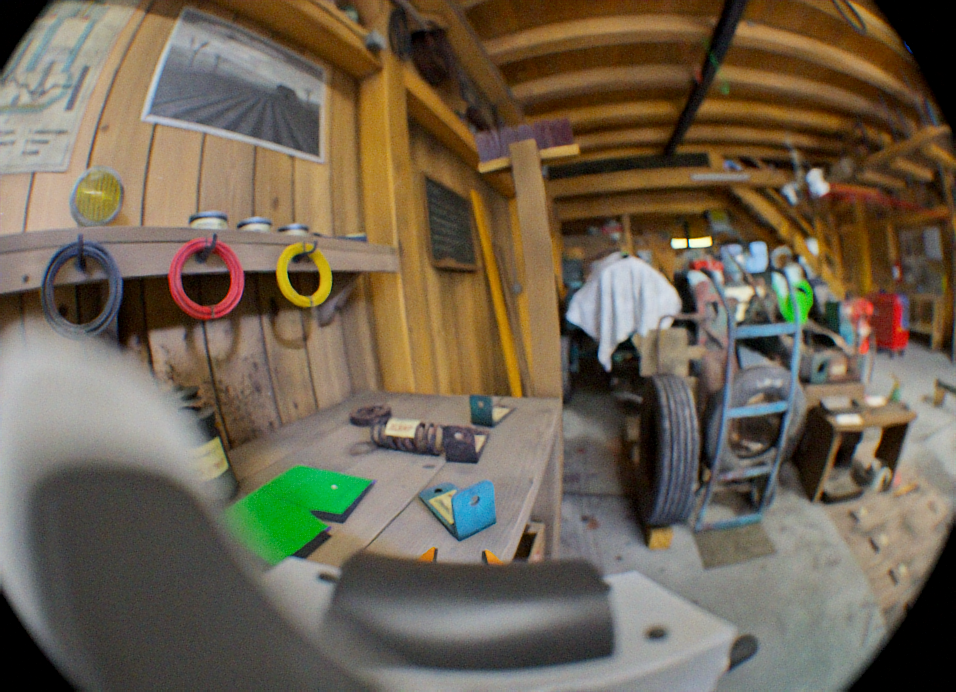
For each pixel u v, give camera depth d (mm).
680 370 1600
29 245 107
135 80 270
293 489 414
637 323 2176
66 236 163
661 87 2706
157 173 402
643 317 2115
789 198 2292
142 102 311
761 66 1594
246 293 648
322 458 536
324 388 872
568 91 2823
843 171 1674
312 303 547
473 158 1940
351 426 696
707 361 1476
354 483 438
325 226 892
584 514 1327
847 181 1754
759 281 2904
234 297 401
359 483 438
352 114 971
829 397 926
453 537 319
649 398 1272
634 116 3233
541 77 2830
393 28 946
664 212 5978
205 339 549
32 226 152
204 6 328
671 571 820
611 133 4070
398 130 1020
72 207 190
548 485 709
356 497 403
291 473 464
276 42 599
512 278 2963
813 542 537
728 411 891
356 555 63
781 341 1274
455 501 305
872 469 515
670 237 7207
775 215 3682
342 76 895
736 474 889
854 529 404
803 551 537
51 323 141
